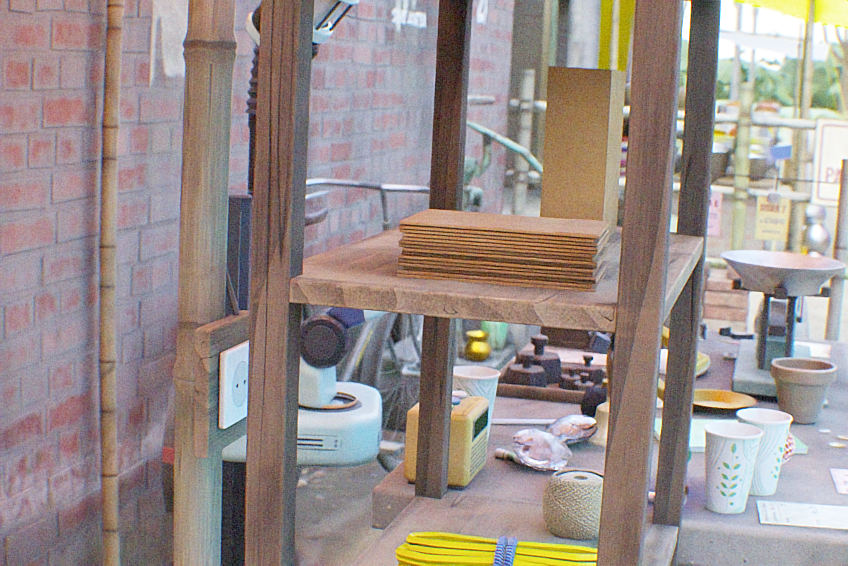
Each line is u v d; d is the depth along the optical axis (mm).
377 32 5355
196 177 1470
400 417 5441
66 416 3210
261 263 1154
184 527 1534
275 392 1168
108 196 3205
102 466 3311
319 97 4772
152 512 3726
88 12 3135
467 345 5376
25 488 3046
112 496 3323
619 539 1110
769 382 2474
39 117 2972
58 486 3194
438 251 1185
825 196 7493
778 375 2317
